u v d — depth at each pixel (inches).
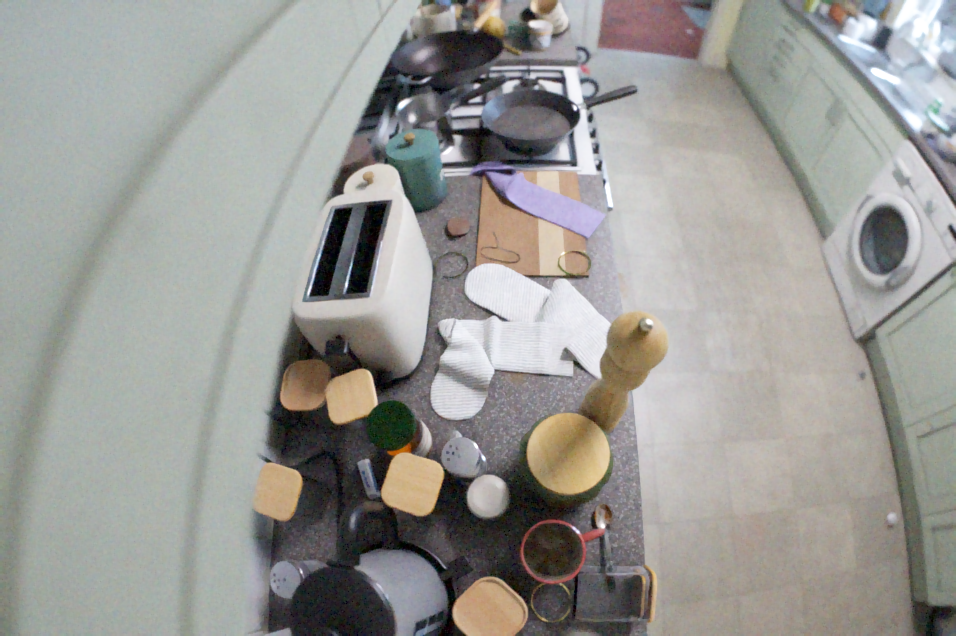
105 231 2.97
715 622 51.63
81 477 2.57
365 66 8.93
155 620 3.19
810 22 60.70
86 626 2.24
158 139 3.47
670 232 77.45
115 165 2.91
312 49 6.22
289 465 23.03
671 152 87.49
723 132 92.32
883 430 62.36
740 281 73.45
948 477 45.50
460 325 27.19
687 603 52.85
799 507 57.68
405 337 23.44
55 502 2.22
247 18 4.39
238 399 5.39
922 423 51.75
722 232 78.06
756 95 95.66
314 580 14.11
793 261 76.06
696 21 125.31
